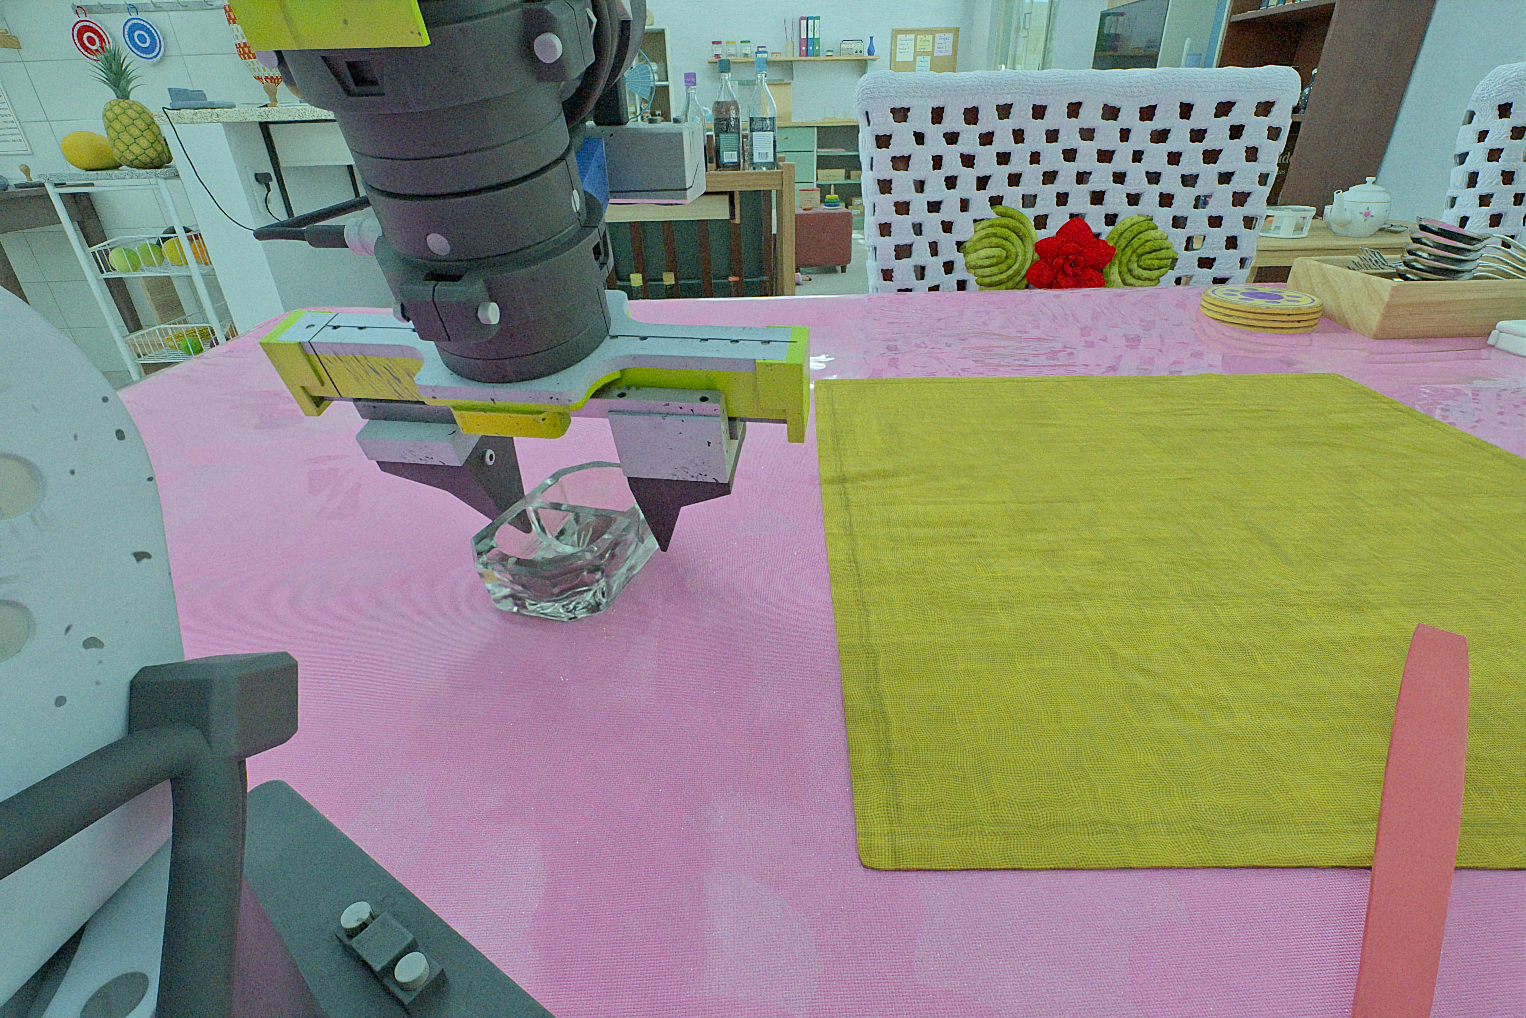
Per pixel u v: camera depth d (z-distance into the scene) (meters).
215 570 0.303
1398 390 0.467
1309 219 1.952
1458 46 2.059
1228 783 0.196
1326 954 0.157
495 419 0.223
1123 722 0.216
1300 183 2.340
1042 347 0.565
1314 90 2.213
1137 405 0.447
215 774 0.079
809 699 0.230
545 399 0.217
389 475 0.383
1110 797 0.193
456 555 0.311
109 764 0.071
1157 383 0.482
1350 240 1.916
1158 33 3.321
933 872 0.176
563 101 0.215
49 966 0.082
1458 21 2.054
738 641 0.256
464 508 0.348
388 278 0.198
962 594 0.275
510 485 0.294
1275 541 0.304
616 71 0.237
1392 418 0.421
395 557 0.310
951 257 0.752
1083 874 0.175
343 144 1.976
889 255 0.732
